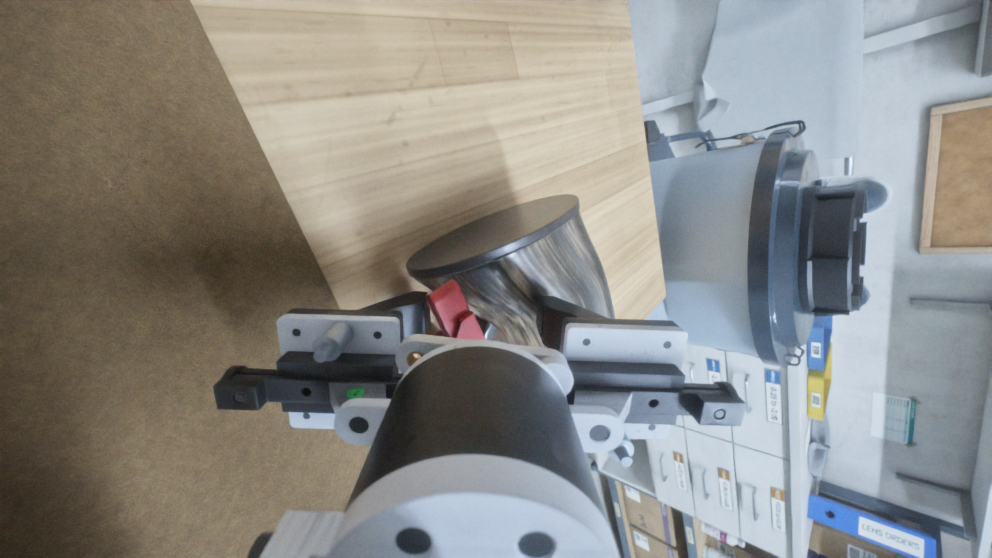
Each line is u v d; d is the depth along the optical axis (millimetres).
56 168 130
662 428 144
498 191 279
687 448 1507
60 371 132
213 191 160
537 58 304
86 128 134
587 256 227
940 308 1214
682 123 1511
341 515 69
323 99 191
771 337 457
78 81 132
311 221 190
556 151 326
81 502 137
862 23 1030
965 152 1048
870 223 1248
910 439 1402
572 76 338
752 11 1169
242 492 172
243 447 171
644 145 441
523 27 291
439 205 243
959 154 1057
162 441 152
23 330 126
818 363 1172
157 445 151
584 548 61
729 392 128
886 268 1265
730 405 124
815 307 491
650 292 468
